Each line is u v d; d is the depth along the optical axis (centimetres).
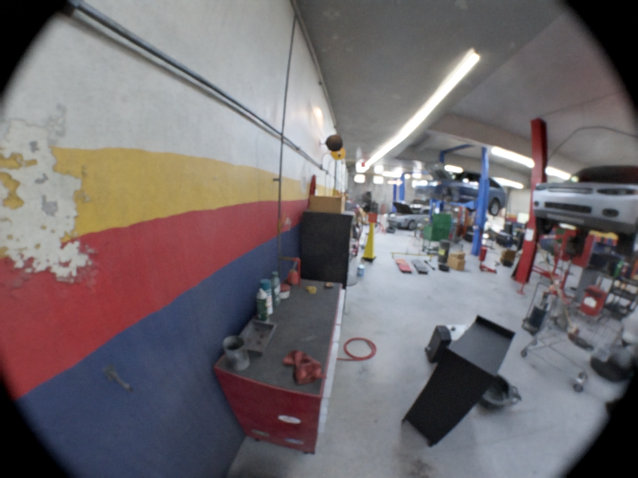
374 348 212.3
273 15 82.2
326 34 163.5
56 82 11.6
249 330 100.2
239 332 105.7
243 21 59.2
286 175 170.8
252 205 115.9
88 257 26.2
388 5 102.3
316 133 279.6
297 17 111.4
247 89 85.6
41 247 15.3
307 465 78.2
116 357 29.9
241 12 54.6
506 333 91.7
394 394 142.8
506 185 974.3
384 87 291.6
